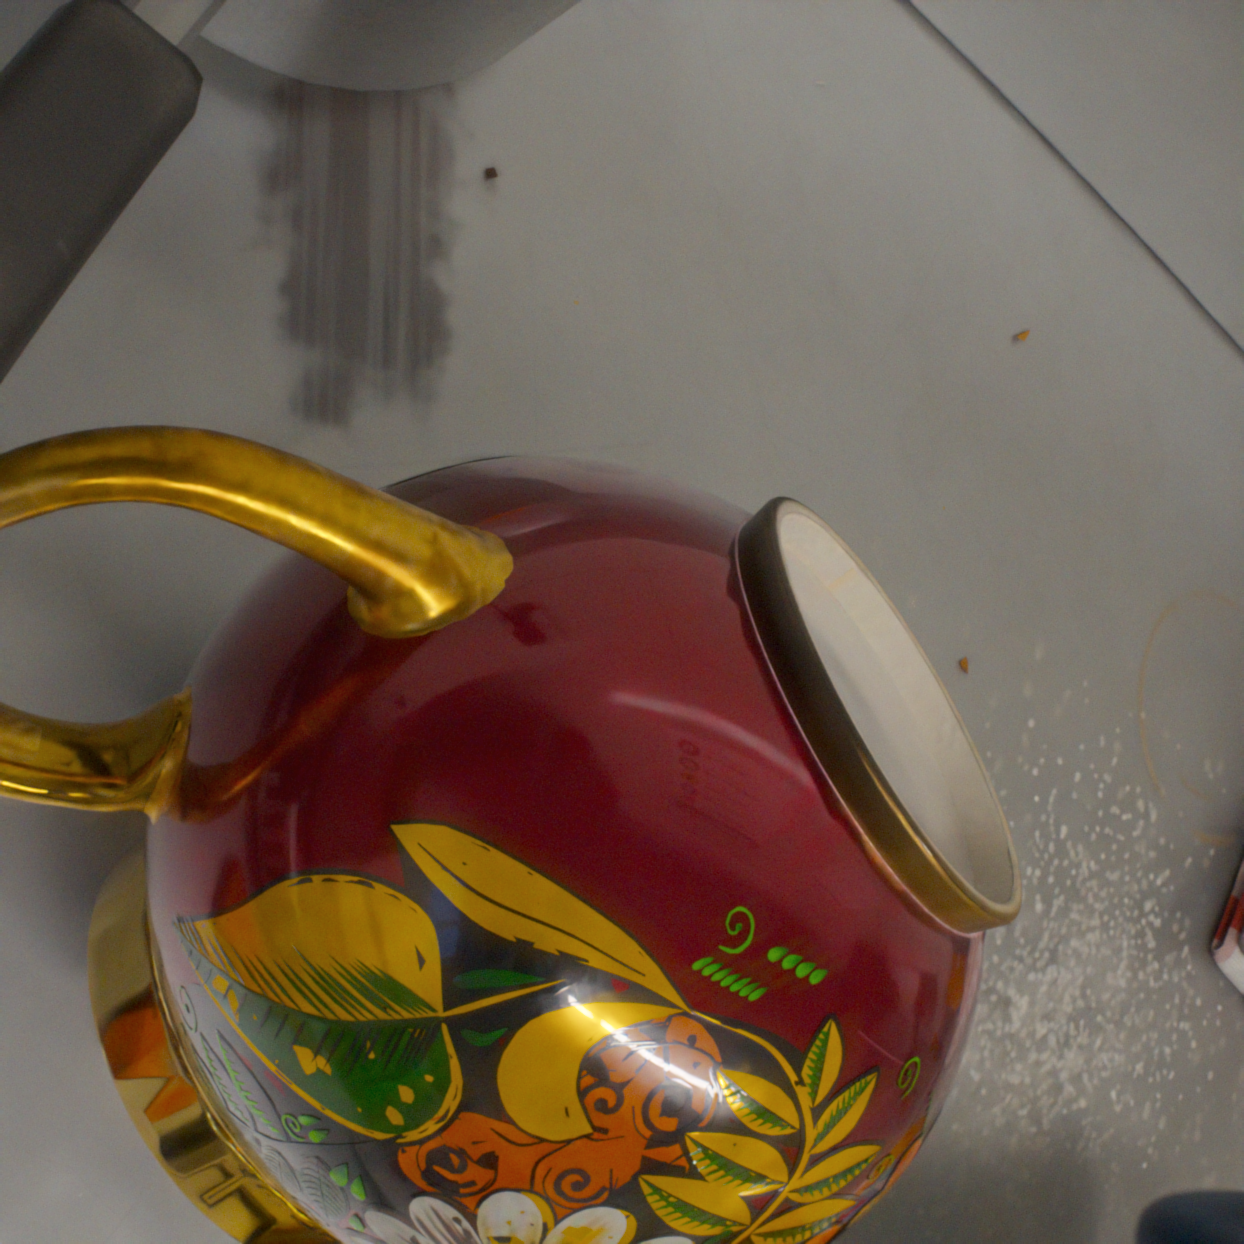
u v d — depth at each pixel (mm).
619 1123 190
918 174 426
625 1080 189
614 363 362
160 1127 233
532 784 192
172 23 236
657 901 190
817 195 404
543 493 223
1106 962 431
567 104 363
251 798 202
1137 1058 434
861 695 240
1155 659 457
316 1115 198
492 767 192
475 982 187
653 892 190
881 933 204
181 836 211
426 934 189
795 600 210
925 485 412
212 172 313
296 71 312
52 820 281
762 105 397
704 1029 191
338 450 321
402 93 339
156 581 297
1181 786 458
